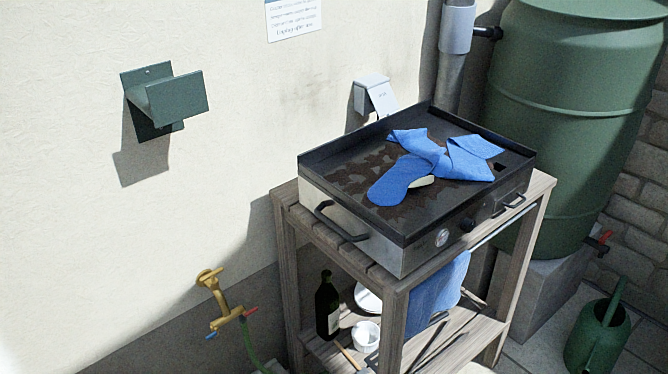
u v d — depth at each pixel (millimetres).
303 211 1173
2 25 753
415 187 1037
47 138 868
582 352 1630
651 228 1760
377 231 962
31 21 775
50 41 804
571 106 1308
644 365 1735
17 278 946
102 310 1109
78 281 1036
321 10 1137
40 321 1019
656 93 1575
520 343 1799
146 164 1018
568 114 1316
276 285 1483
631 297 1923
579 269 1855
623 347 1625
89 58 855
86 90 875
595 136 1344
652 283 1843
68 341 1086
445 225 991
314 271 1580
